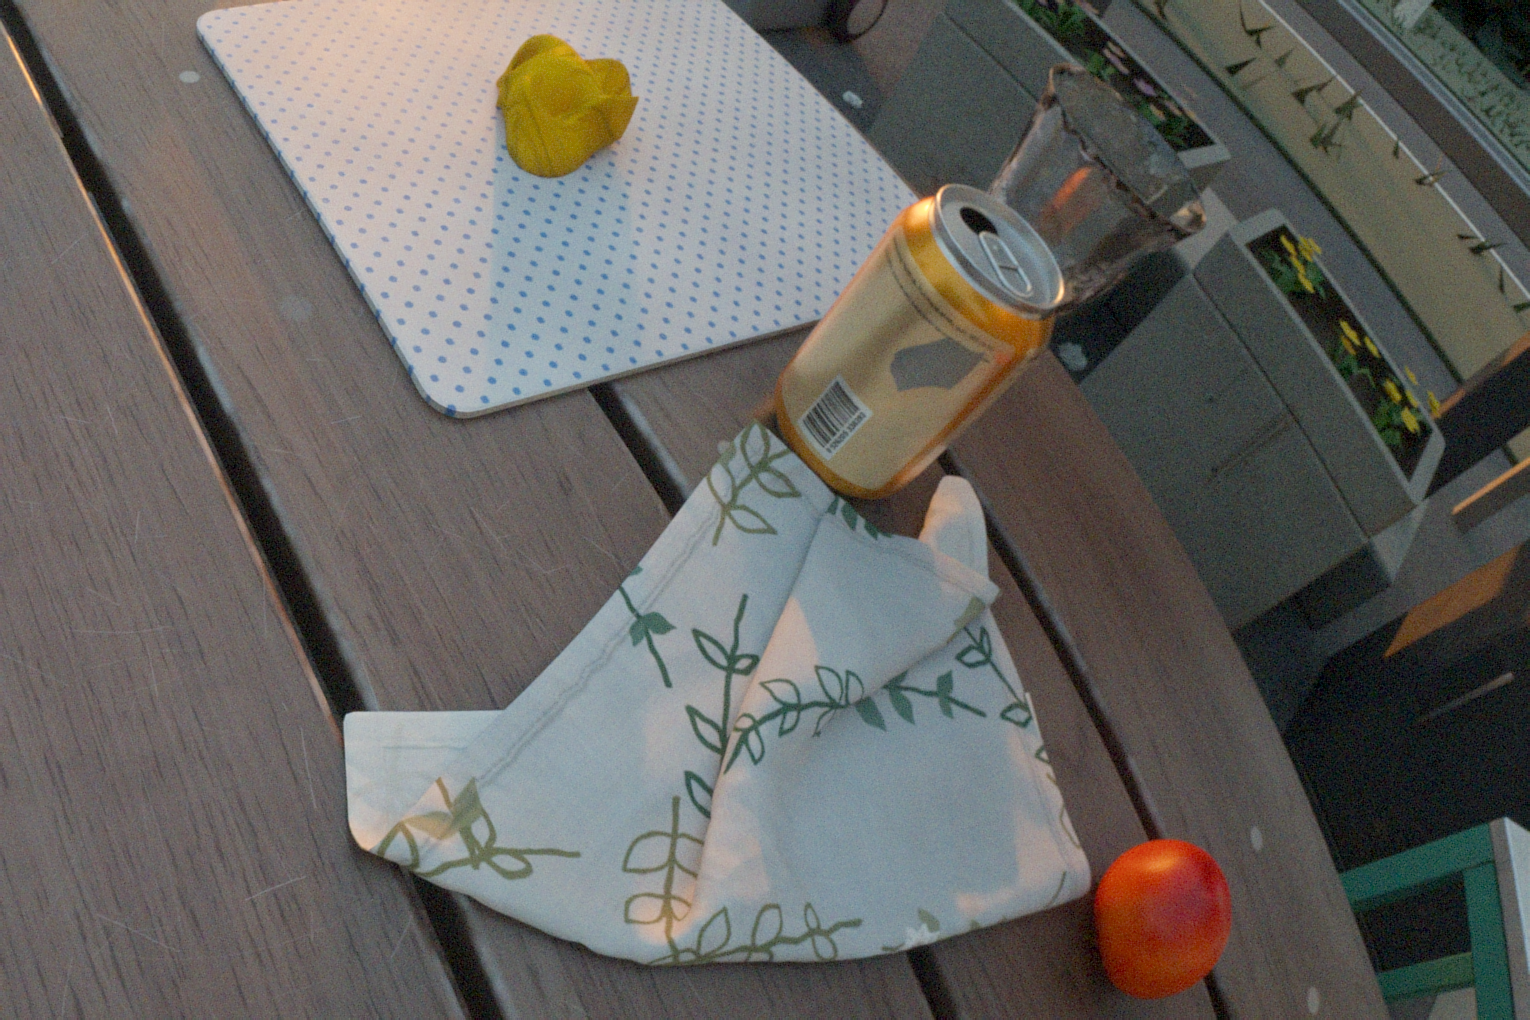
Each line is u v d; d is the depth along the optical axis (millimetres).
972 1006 218
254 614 293
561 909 238
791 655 263
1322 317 845
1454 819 541
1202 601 283
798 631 269
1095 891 230
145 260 375
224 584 299
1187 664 269
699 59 445
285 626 292
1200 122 936
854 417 278
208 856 257
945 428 257
